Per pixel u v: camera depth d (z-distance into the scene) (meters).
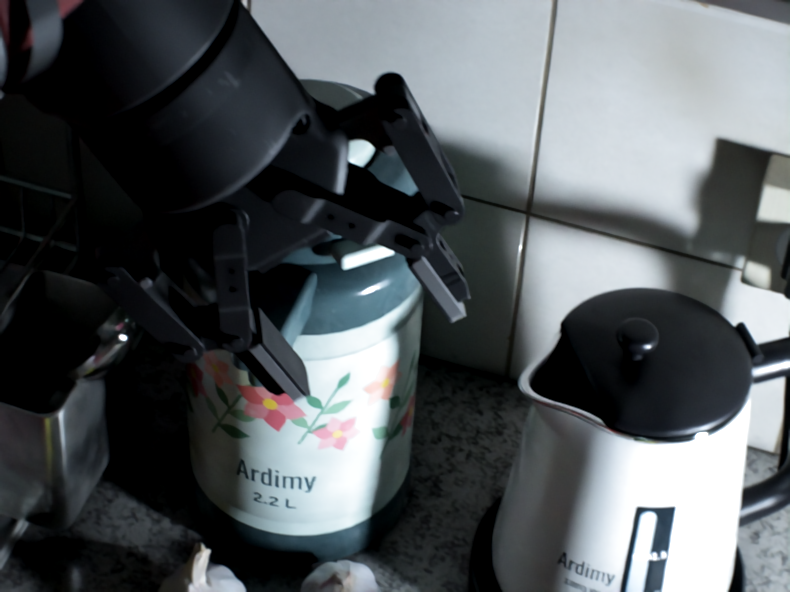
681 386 1.071
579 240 1.265
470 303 1.337
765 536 1.282
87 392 1.192
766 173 1.150
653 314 1.111
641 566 1.116
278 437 1.159
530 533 1.146
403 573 1.246
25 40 0.456
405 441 1.228
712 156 1.182
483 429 1.341
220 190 0.663
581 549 1.120
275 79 0.666
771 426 1.318
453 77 1.210
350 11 1.202
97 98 0.631
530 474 1.127
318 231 0.714
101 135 0.650
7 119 1.370
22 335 1.254
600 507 1.095
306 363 1.112
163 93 0.643
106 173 1.373
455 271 0.741
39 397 1.298
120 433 1.279
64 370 1.258
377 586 1.198
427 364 1.384
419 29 1.194
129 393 1.274
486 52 1.188
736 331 1.112
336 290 1.078
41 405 1.202
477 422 1.346
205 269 1.092
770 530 1.286
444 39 1.192
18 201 1.425
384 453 1.203
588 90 1.181
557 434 1.090
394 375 1.158
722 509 1.117
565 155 1.221
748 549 1.273
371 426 1.173
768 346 1.120
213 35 0.636
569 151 1.218
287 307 1.051
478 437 1.335
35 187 1.305
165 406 1.342
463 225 1.291
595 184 1.229
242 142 0.657
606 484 1.083
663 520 1.094
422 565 1.252
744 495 1.219
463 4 1.169
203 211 0.701
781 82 1.128
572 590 1.141
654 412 1.058
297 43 1.234
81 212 1.306
